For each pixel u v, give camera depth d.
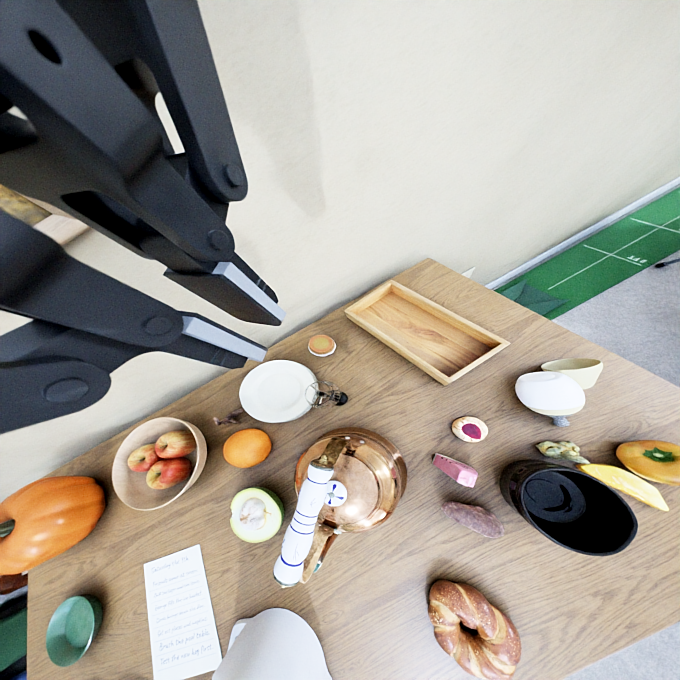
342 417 0.500
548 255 1.252
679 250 1.116
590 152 0.618
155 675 0.399
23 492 0.497
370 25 0.236
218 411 0.589
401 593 0.362
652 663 0.676
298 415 0.505
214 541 0.465
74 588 0.500
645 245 1.162
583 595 0.314
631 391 0.390
